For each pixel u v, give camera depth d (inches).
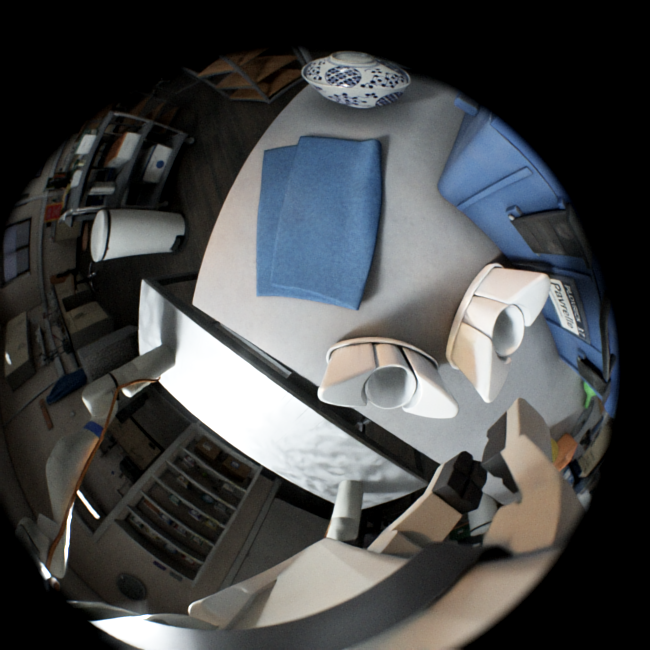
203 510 57.66
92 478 89.24
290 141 4.13
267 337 9.84
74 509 20.59
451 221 4.15
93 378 44.40
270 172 5.28
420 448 10.00
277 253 7.27
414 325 7.07
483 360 4.04
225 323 10.28
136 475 112.79
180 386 23.59
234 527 57.93
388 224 5.40
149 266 49.56
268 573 2.41
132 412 86.25
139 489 40.01
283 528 66.07
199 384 21.56
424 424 9.12
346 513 17.07
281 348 9.89
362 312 7.66
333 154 4.07
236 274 8.60
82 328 54.94
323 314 8.30
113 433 121.63
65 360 54.81
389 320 7.40
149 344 22.07
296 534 65.60
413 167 3.40
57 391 40.68
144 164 17.62
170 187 31.77
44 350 41.26
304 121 3.17
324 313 8.26
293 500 79.72
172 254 44.20
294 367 10.19
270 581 2.06
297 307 8.53
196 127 16.80
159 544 36.33
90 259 62.71
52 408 36.39
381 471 18.83
